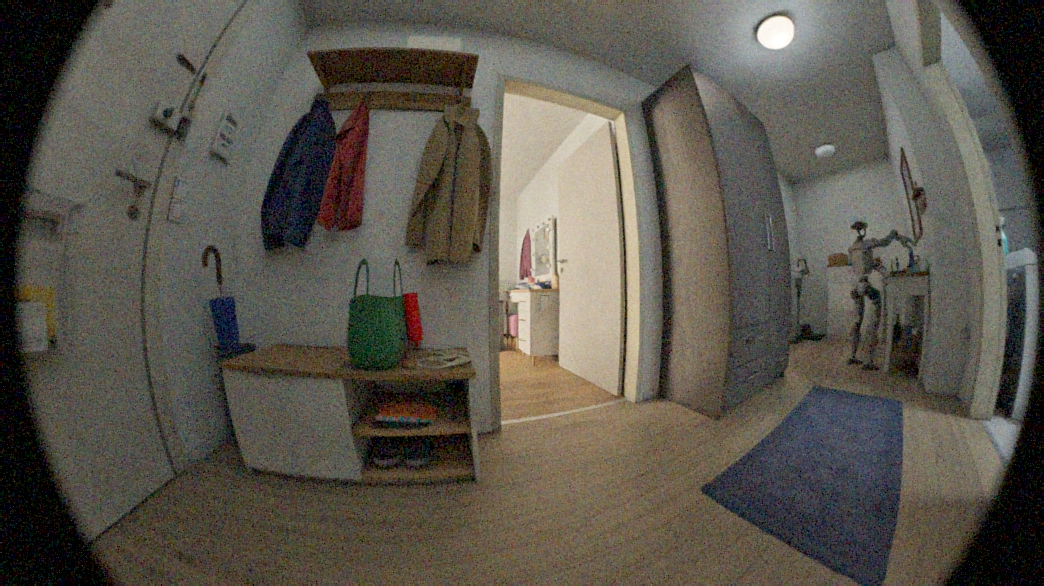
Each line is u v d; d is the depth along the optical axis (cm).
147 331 30.0
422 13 102.7
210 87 40.8
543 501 68.6
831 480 39.7
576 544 49.5
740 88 142.9
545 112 220.2
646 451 93.0
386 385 102.0
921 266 71.5
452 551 45.9
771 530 35.1
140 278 28.4
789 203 263.3
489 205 122.3
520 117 228.6
